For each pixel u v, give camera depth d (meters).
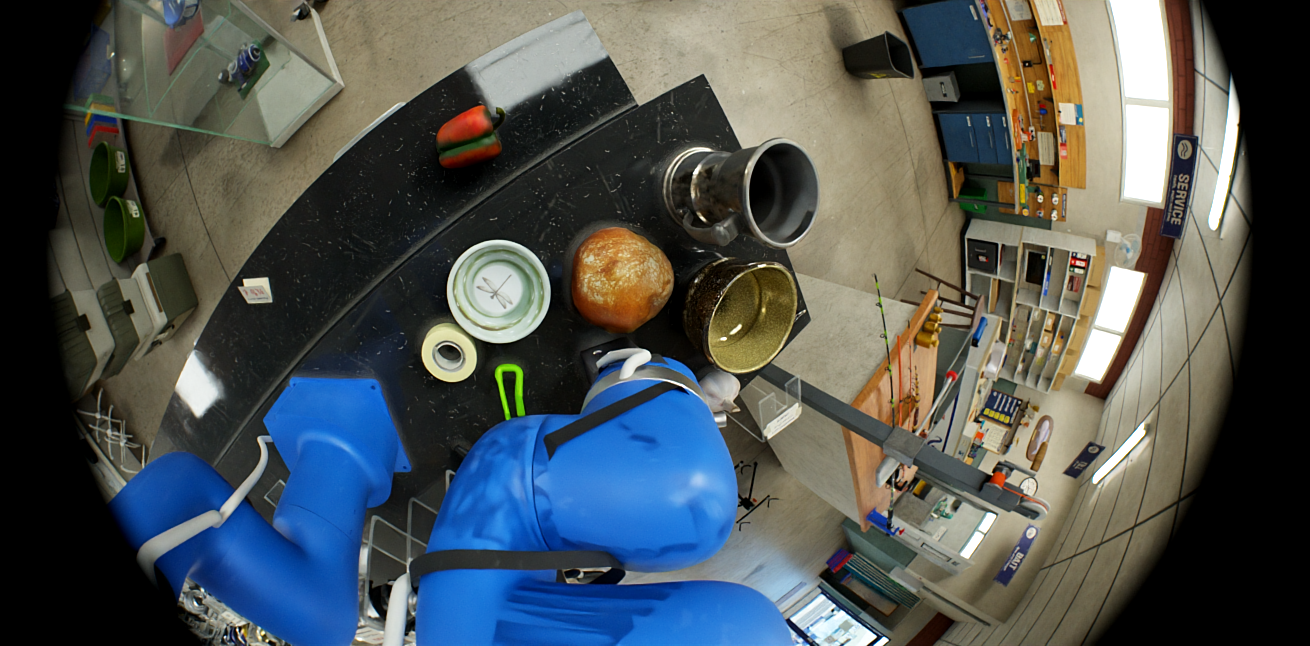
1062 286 2.109
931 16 1.911
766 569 2.697
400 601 0.050
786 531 2.581
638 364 0.193
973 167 2.876
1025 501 0.221
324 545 0.097
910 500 4.289
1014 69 1.766
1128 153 0.828
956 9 1.652
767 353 0.384
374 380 0.277
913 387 1.061
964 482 0.357
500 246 0.306
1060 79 1.309
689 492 0.105
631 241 0.332
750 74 1.604
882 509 1.408
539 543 0.103
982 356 1.977
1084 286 1.663
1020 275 2.578
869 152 2.092
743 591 0.071
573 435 0.129
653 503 0.102
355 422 0.225
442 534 0.078
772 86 1.669
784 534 2.583
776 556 2.685
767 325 0.411
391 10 0.910
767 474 2.156
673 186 0.373
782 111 1.715
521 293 0.332
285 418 0.173
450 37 1.047
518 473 0.114
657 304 0.349
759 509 2.237
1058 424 1.921
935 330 0.943
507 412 0.308
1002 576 0.954
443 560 0.066
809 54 1.762
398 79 0.993
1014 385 3.023
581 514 0.104
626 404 0.152
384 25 0.913
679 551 0.098
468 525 0.084
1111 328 1.373
